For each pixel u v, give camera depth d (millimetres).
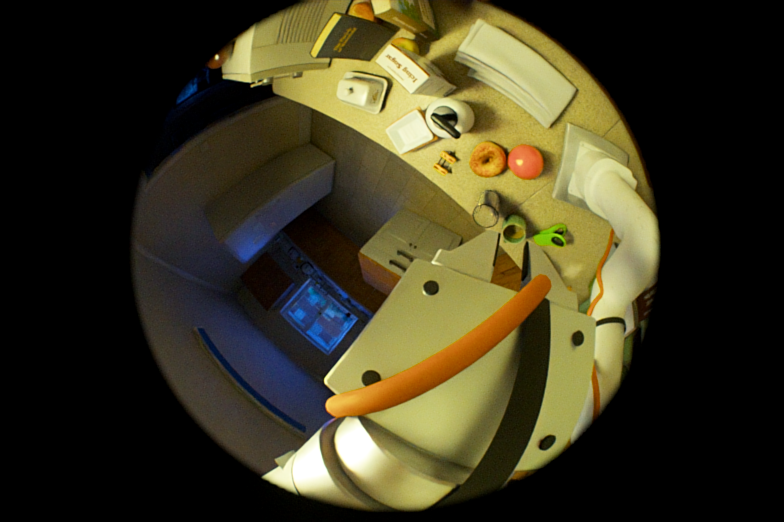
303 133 1647
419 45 181
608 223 179
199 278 1273
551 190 269
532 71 102
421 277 65
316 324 2977
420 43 176
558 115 140
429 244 1594
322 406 1476
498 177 345
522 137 240
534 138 223
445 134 264
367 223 2537
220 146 787
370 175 1802
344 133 1522
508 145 275
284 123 1292
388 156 1488
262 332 2243
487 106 237
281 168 1534
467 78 209
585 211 224
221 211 1079
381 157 1539
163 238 528
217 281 1703
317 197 2126
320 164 1749
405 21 87
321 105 440
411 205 1795
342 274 2869
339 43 147
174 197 540
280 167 1535
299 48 163
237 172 1194
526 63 95
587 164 136
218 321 1208
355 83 284
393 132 382
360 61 262
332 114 456
